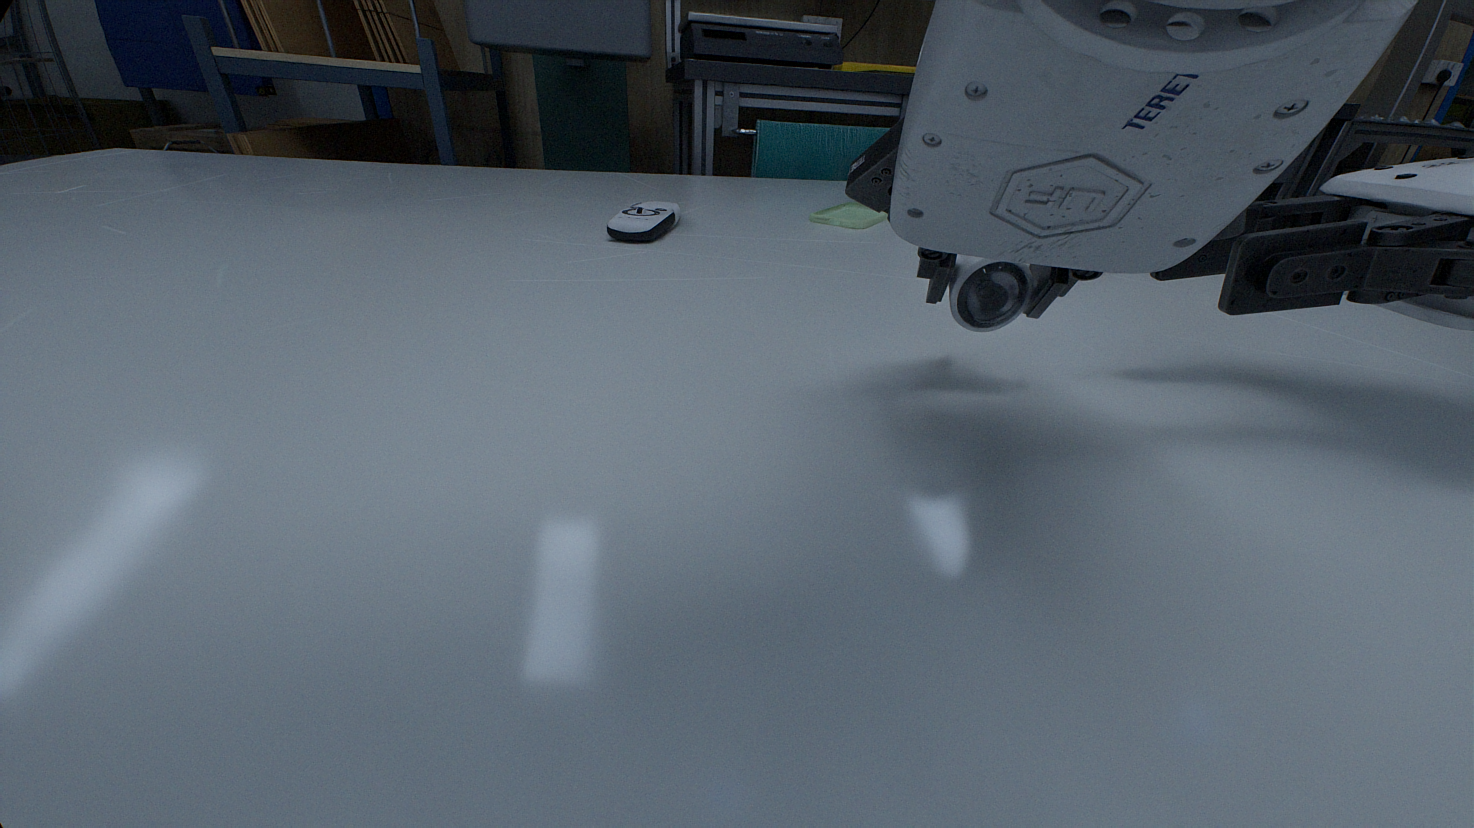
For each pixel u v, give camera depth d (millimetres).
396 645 143
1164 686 145
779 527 191
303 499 189
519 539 178
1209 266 281
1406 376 343
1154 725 136
